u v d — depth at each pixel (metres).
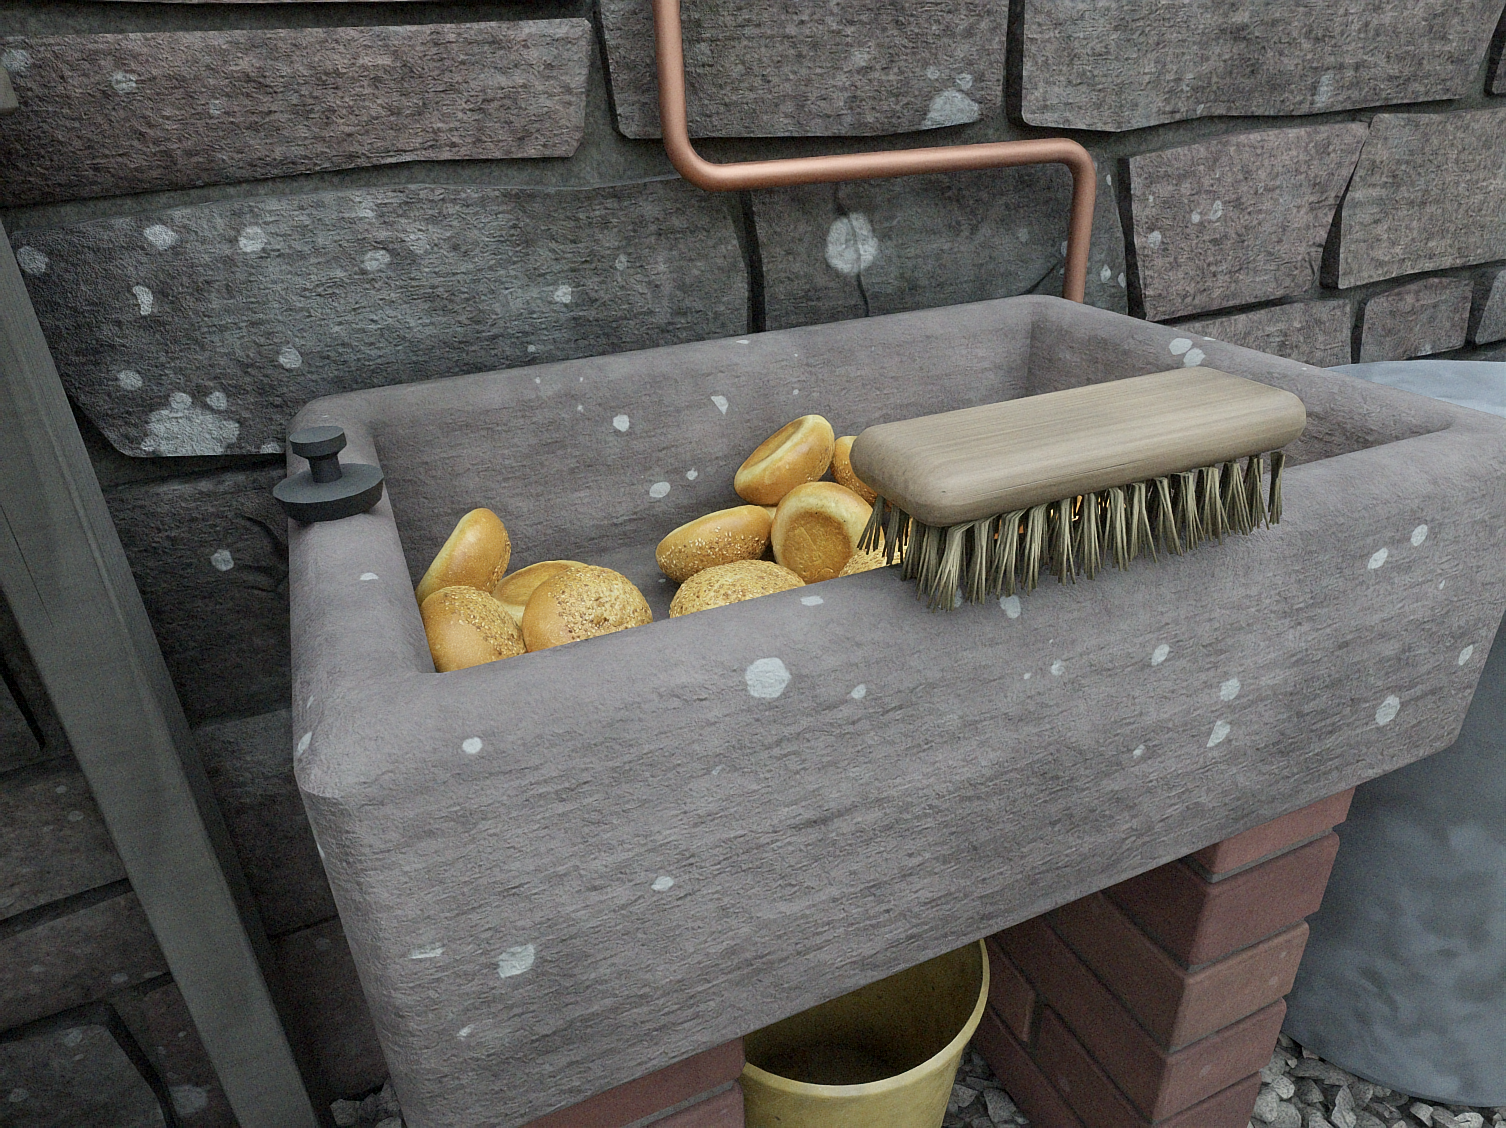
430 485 0.593
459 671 0.302
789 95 0.650
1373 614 0.440
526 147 0.607
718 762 0.320
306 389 0.598
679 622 0.324
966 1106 0.832
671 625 0.323
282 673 0.680
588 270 0.643
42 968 0.687
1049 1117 0.765
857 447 0.338
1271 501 0.375
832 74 0.654
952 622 0.339
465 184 0.604
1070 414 0.344
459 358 0.630
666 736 0.307
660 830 0.322
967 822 0.385
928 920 0.401
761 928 0.362
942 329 0.699
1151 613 0.377
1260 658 0.419
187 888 0.612
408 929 0.298
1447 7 0.844
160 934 0.617
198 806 0.596
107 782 0.564
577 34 0.577
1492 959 0.719
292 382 0.593
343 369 0.603
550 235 0.626
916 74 0.678
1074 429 0.330
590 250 0.639
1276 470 0.366
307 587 0.369
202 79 0.524
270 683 0.681
